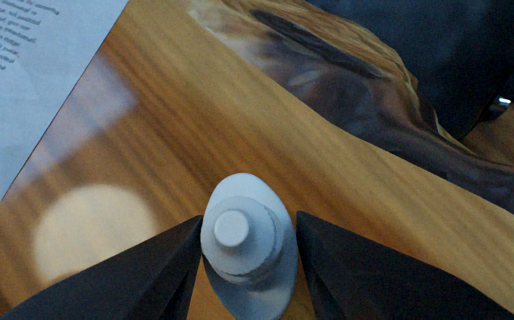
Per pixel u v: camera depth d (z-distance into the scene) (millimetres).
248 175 139
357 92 224
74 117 219
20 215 202
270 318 123
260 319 123
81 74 227
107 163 209
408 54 571
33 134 215
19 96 223
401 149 210
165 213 200
